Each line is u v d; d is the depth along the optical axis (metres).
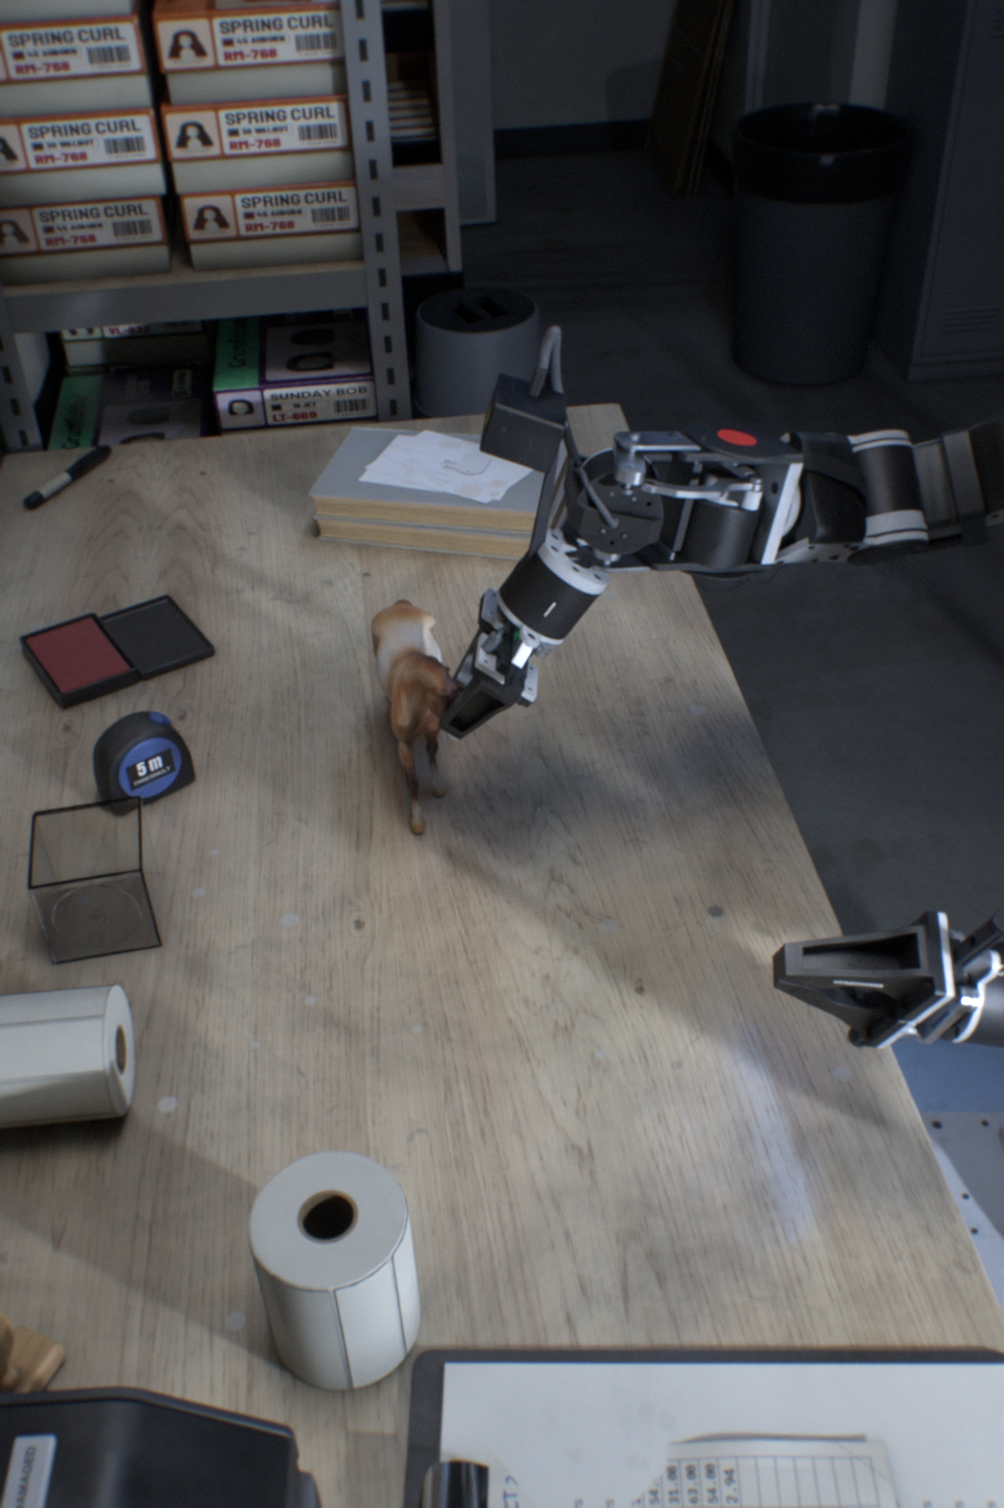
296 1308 0.720
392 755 1.183
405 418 1.680
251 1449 0.624
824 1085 0.913
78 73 1.438
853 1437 0.736
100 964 1.013
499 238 4.594
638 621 1.323
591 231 4.616
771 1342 0.782
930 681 2.705
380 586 1.383
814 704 2.662
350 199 1.543
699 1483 0.719
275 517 1.493
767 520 0.975
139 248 1.556
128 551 1.449
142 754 1.112
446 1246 0.833
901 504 1.002
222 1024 0.967
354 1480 0.732
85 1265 0.831
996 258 3.504
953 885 2.287
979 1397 0.750
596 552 0.945
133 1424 0.603
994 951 0.741
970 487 0.997
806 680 2.720
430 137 4.004
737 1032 0.948
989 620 2.854
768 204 3.433
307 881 1.072
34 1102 0.864
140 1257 0.834
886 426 3.508
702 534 0.956
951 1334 0.782
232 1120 0.906
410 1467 0.733
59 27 1.410
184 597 1.380
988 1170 1.321
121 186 1.509
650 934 1.019
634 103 5.166
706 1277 0.813
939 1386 0.755
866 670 2.738
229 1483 0.608
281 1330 0.750
